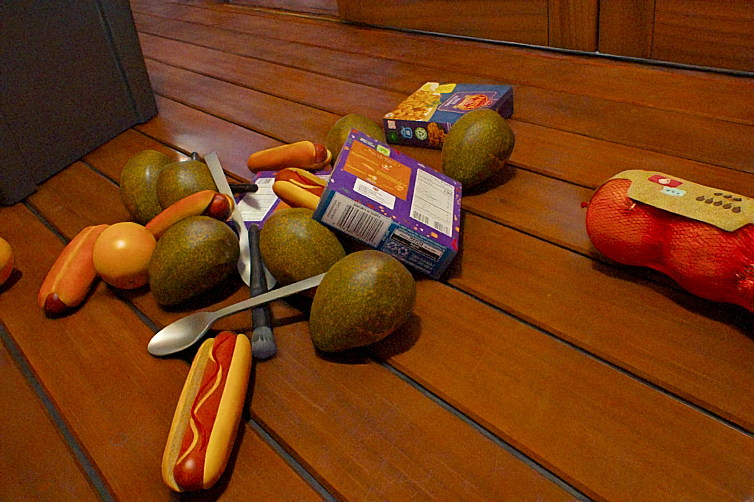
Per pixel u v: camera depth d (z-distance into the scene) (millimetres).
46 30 931
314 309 524
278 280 591
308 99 1080
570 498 397
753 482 387
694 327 500
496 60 1090
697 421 428
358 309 498
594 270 578
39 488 471
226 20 1692
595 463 414
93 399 543
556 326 526
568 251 608
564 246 622
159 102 1198
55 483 474
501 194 717
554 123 847
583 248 609
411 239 582
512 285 579
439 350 524
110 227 658
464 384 489
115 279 645
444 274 610
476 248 637
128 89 1075
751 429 420
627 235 530
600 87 921
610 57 1010
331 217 581
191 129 1051
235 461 463
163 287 611
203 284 614
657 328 506
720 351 476
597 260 598
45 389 566
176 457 443
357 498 421
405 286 511
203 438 444
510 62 1070
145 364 570
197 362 511
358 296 497
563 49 1071
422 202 620
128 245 641
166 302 623
